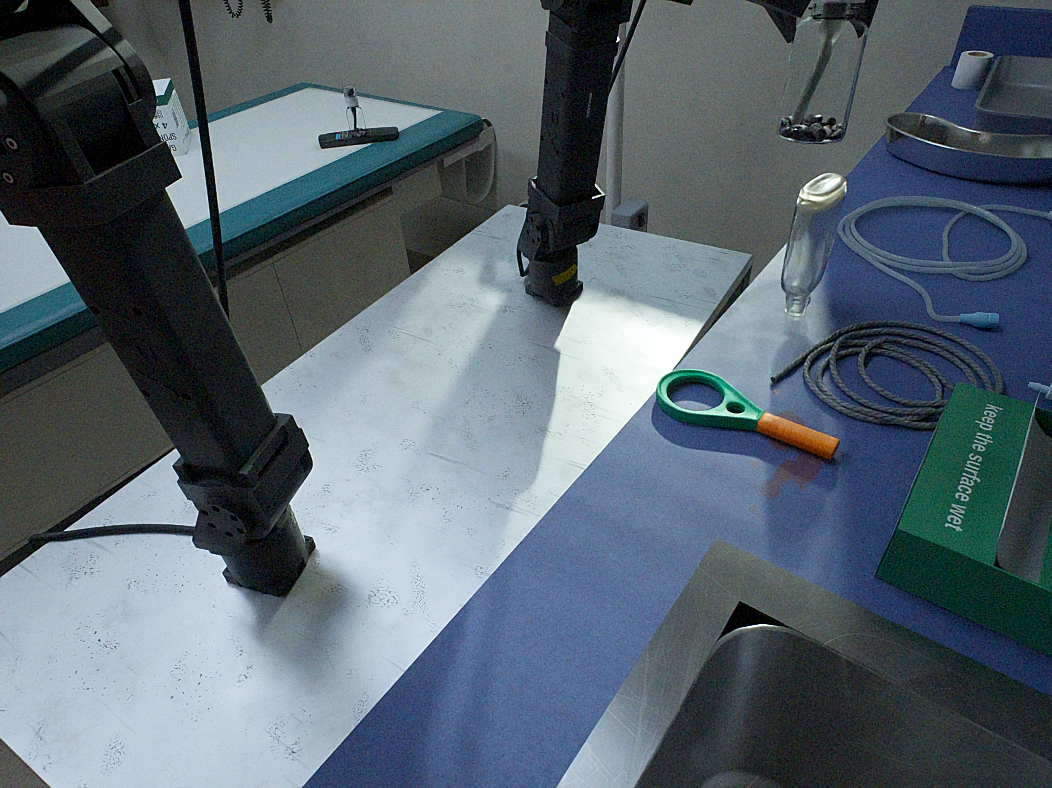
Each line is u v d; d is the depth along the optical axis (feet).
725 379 1.979
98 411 3.864
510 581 1.493
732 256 2.976
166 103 4.824
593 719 1.253
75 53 1.040
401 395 2.373
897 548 1.369
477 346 2.571
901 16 4.142
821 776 1.537
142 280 1.183
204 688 1.587
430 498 1.998
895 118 3.169
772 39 4.639
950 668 1.277
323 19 7.066
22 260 3.871
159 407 1.383
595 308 2.723
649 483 1.688
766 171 5.166
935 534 1.323
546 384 2.372
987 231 2.552
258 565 1.704
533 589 1.474
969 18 3.902
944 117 3.476
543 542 1.569
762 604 1.403
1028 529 1.381
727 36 4.800
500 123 6.433
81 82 1.033
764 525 1.569
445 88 6.598
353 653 1.632
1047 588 1.222
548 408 2.274
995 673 1.265
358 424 2.269
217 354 1.367
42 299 3.515
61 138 1.005
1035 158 2.701
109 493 4.776
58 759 1.481
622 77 4.200
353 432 2.240
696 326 2.587
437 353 2.552
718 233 5.699
